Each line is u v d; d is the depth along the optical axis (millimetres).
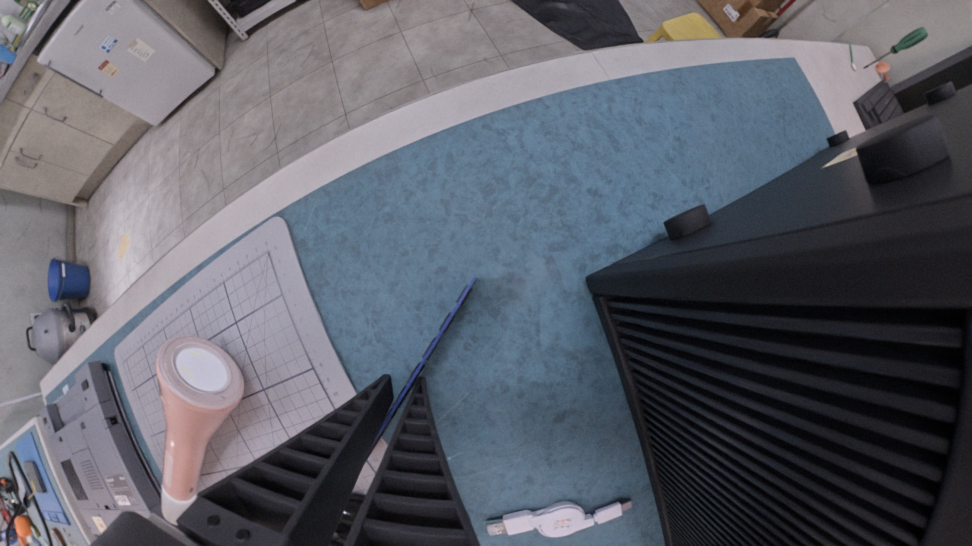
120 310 161
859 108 220
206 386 123
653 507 168
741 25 1064
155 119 940
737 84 204
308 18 1106
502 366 175
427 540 60
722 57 209
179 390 102
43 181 523
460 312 176
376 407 133
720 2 1088
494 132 187
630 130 192
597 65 198
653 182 189
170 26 634
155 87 792
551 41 1129
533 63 196
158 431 148
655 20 1183
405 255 178
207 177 1013
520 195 184
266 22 1100
